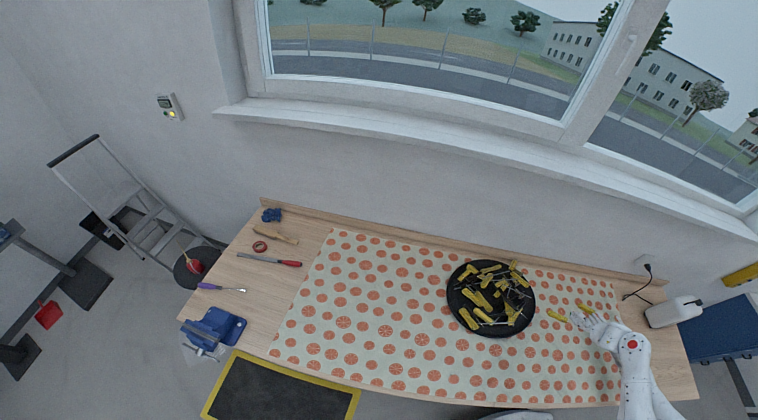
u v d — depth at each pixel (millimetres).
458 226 1005
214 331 649
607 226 775
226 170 1089
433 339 791
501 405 600
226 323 714
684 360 606
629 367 389
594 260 952
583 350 727
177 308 1504
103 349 1113
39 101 954
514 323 833
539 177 713
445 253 1082
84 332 1152
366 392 1255
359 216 1115
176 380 1115
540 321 839
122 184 1305
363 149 813
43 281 1212
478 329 818
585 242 878
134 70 696
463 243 1059
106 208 1133
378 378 679
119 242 1758
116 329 1255
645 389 324
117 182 1657
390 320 841
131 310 1400
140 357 1160
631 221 717
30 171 1041
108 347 1136
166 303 1513
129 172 1222
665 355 645
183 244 1938
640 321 797
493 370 699
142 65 673
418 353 751
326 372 682
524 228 914
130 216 2092
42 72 755
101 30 541
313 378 1293
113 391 923
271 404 1122
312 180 999
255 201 1240
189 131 929
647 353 376
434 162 784
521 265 1050
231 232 1670
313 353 727
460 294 929
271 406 1113
